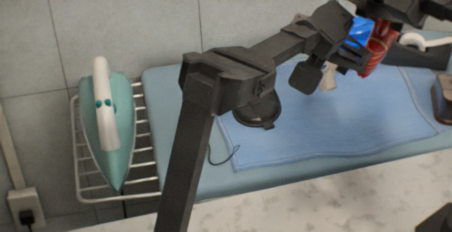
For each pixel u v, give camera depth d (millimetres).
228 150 1507
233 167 1470
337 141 1512
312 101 1602
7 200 1912
